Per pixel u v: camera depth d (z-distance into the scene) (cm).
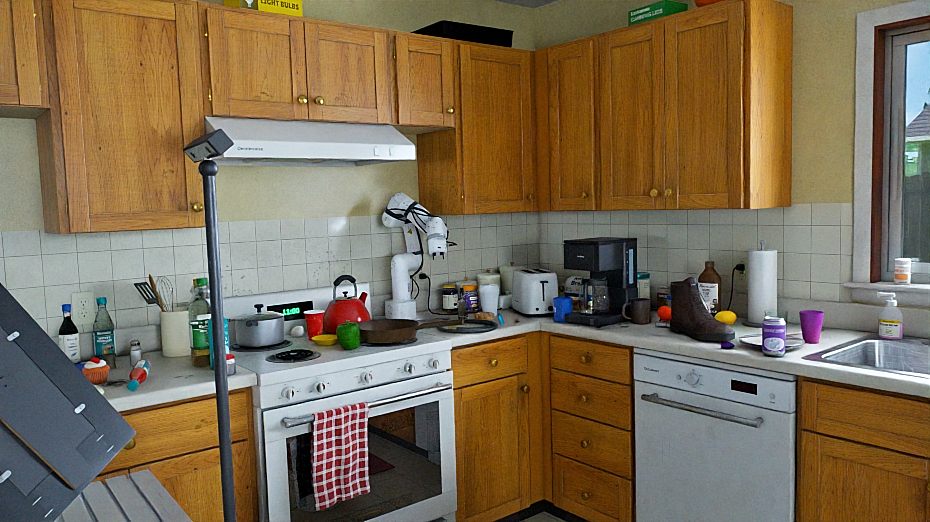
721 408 236.1
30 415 68.8
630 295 288.2
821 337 247.2
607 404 276.0
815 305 267.2
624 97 293.3
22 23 204.5
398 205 302.7
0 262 231.1
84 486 70.4
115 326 253.7
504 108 322.2
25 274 235.7
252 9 248.5
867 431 200.8
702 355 237.0
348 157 256.9
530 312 306.8
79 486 70.0
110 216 221.4
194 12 236.2
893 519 197.8
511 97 324.6
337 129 265.3
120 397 197.3
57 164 213.3
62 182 214.3
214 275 104.5
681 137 273.6
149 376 221.1
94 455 72.9
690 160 271.2
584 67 308.0
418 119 292.2
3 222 231.2
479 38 313.4
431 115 296.2
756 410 226.2
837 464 208.8
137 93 225.2
